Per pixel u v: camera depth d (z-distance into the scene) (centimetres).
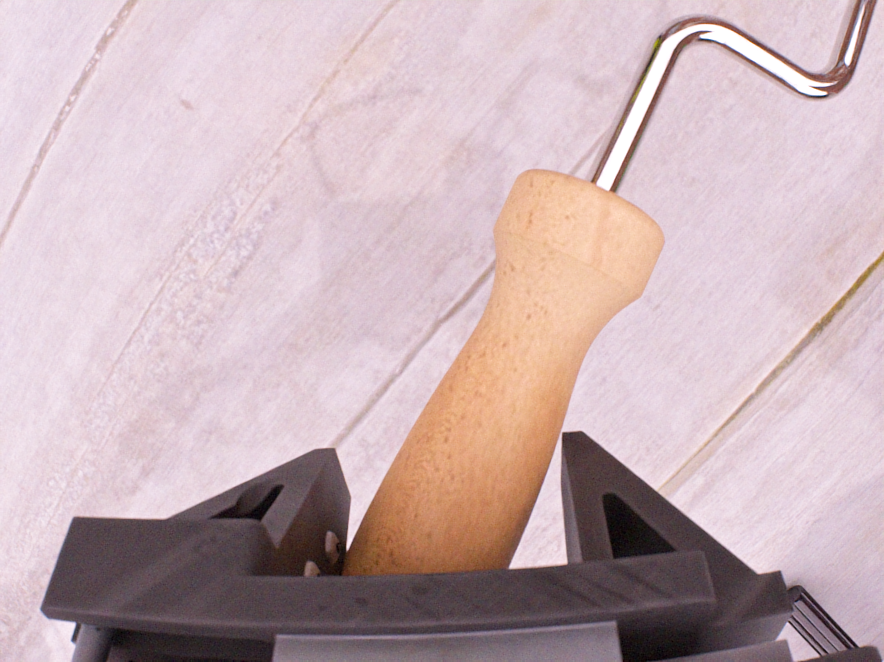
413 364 23.8
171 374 23.3
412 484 12.0
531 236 11.5
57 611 7.6
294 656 7.3
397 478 12.3
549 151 21.6
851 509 27.5
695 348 24.2
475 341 12.4
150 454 24.4
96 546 8.4
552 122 21.3
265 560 8.6
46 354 22.8
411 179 21.7
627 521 11.6
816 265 23.4
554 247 11.3
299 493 11.0
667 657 8.1
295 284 22.6
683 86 21.1
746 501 26.8
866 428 26.1
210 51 19.8
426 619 7.3
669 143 21.7
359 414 24.3
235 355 23.3
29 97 19.6
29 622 27.1
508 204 12.3
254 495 11.3
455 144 21.4
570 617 7.2
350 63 20.3
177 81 20.0
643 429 25.2
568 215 11.3
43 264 21.6
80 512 25.1
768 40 20.6
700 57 20.7
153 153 20.7
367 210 21.9
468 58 20.5
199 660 8.2
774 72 12.6
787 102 21.4
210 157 21.0
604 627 7.3
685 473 26.0
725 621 9.3
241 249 22.0
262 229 21.9
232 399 23.8
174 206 21.4
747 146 21.8
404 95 20.7
